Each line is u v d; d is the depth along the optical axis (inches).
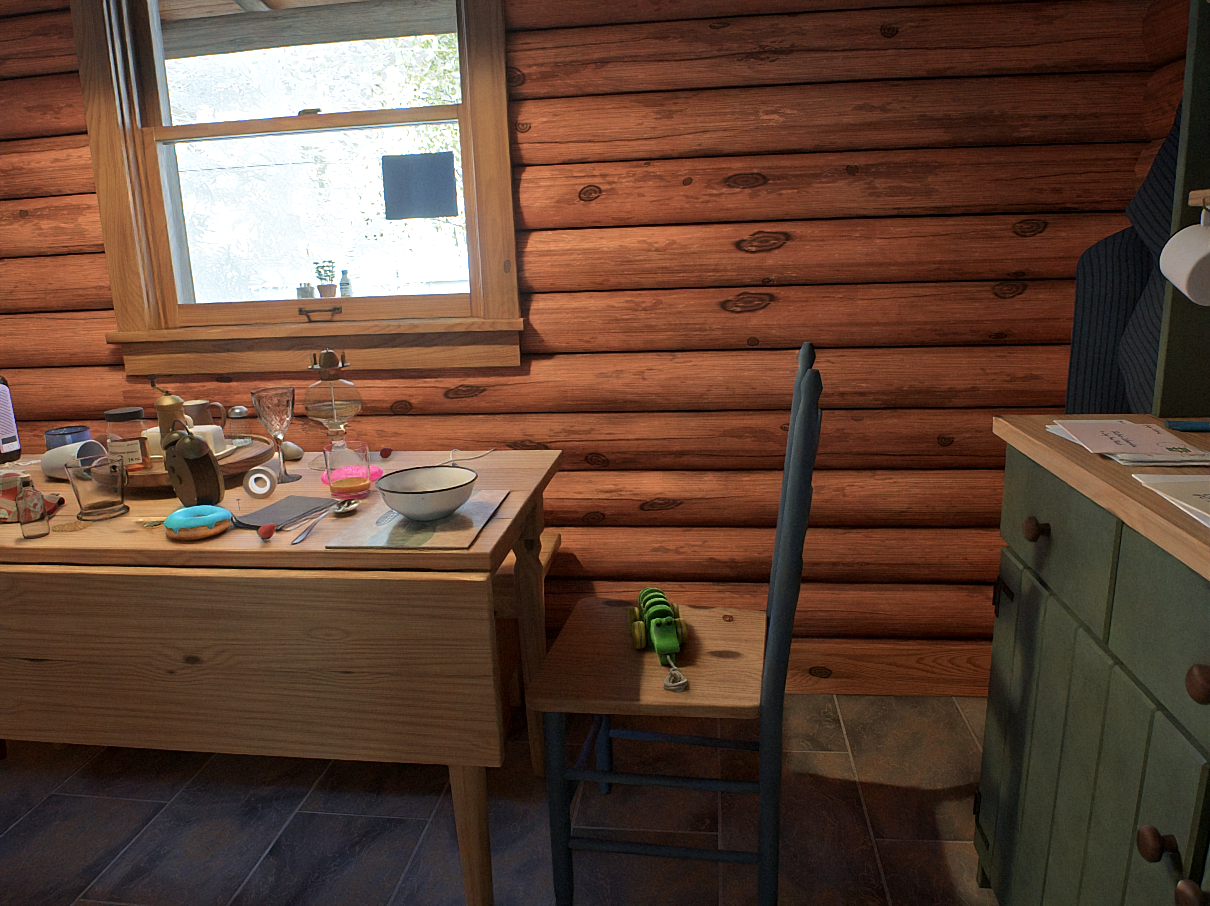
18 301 89.52
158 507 58.61
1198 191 46.96
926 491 82.51
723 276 80.36
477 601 47.12
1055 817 44.86
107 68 81.24
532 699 55.17
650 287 82.11
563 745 56.56
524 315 83.34
